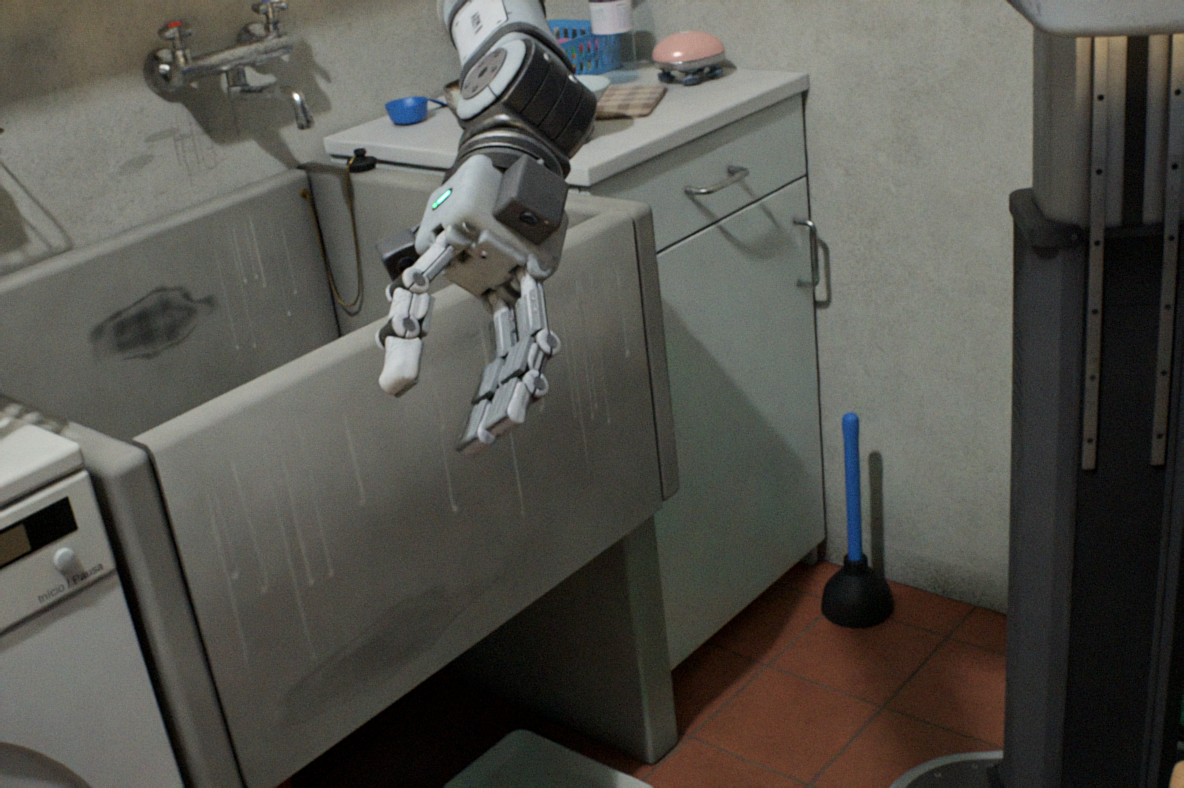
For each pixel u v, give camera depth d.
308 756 1.381
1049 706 1.314
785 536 2.262
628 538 1.812
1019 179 1.892
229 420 1.232
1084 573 1.248
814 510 2.319
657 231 1.850
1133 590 1.252
